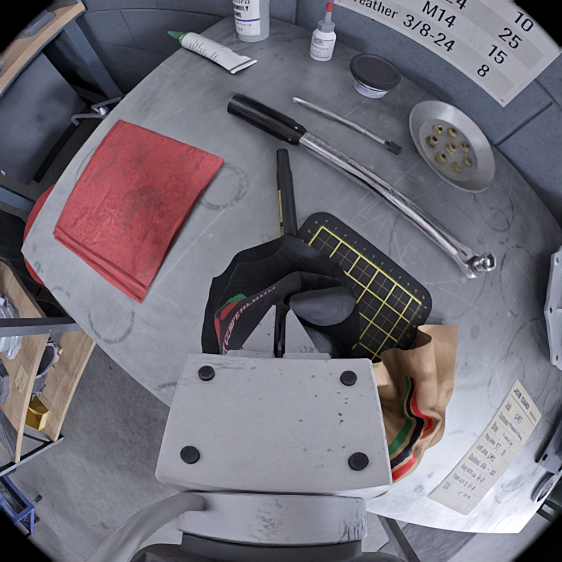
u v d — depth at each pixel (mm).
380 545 1040
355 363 101
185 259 292
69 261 287
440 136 301
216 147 304
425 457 278
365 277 293
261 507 56
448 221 304
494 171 281
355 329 283
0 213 849
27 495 950
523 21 97
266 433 79
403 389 268
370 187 284
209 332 281
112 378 1098
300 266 275
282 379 95
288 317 150
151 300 287
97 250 281
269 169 303
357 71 277
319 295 196
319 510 57
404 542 349
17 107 671
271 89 313
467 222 305
